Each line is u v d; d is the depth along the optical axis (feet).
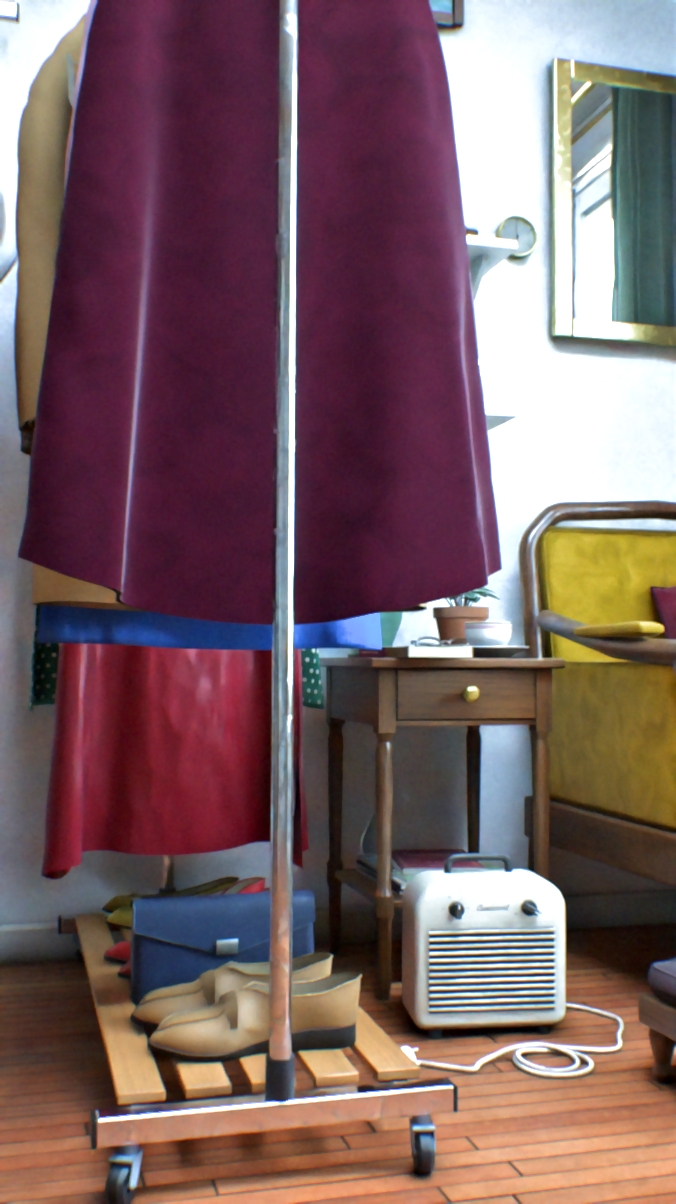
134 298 4.386
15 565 7.519
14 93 7.646
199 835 6.858
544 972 5.977
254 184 4.608
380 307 4.653
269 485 4.606
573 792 7.358
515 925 5.988
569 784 7.408
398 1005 6.496
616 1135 4.724
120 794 6.832
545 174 8.627
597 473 8.633
